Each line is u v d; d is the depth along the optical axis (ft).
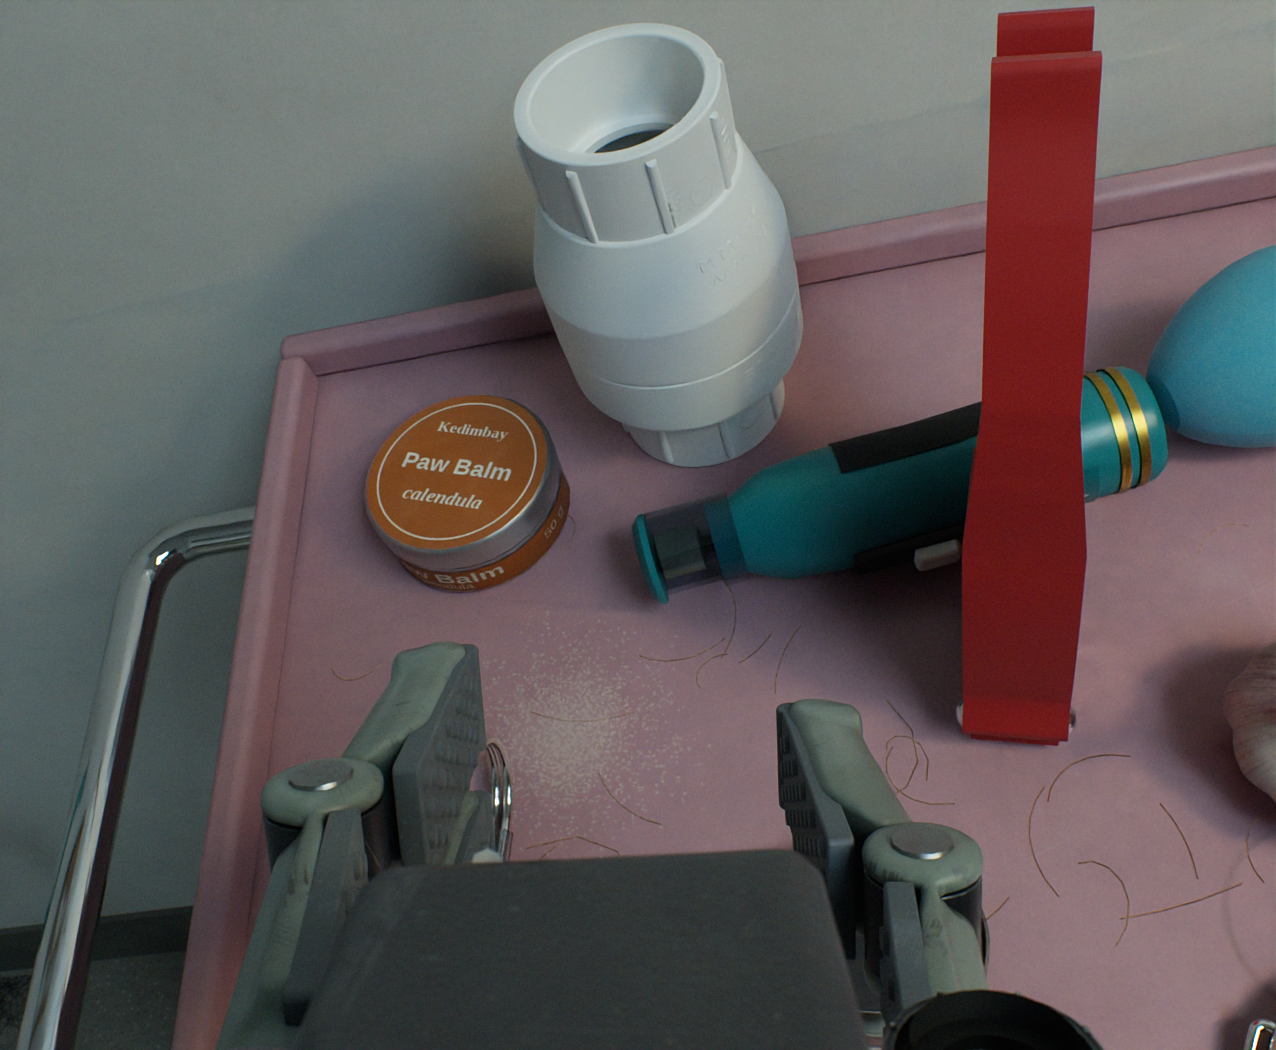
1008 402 0.877
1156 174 1.467
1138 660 1.213
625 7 1.421
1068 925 1.096
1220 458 1.313
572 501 1.465
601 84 1.219
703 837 1.210
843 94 1.531
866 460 1.254
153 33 1.421
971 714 1.148
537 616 1.389
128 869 3.599
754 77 1.505
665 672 1.316
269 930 0.427
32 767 3.006
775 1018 0.221
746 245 1.195
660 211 1.128
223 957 1.198
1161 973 1.060
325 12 1.409
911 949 0.456
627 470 1.472
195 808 3.256
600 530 1.434
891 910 0.481
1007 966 1.089
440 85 1.495
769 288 1.237
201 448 2.038
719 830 1.211
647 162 1.086
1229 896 1.081
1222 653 1.199
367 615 1.439
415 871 0.278
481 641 1.387
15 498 2.126
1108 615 1.245
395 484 1.414
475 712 0.661
